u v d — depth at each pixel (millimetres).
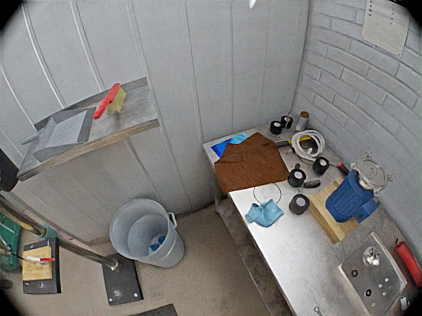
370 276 441
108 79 610
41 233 602
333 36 617
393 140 528
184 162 1145
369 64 515
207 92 848
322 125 948
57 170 770
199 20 580
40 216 911
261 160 904
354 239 570
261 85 941
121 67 600
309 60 840
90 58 519
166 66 677
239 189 799
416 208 439
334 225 585
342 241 577
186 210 1609
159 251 935
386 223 575
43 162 427
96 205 1093
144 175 1085
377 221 595
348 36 542
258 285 1055
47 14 304
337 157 881
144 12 482
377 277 427
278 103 1089
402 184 515
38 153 404
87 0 354
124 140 849
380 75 486
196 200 1551
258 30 687
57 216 997
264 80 918
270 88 974
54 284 445
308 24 712
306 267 538
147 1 454
